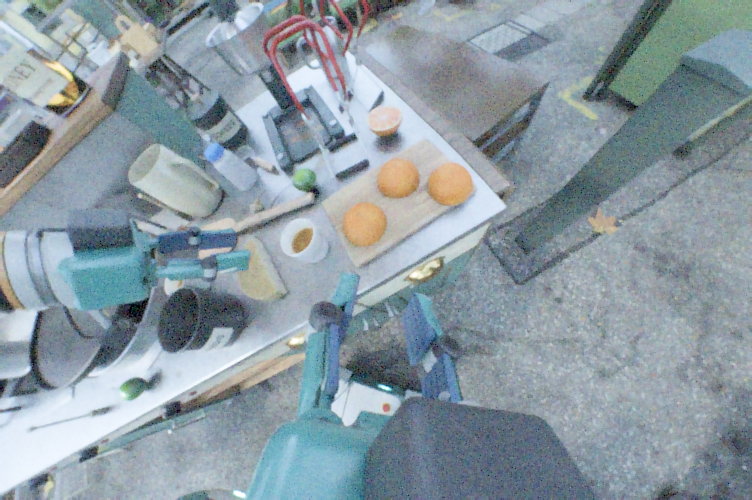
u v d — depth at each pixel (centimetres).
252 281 35.9
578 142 123.9
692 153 104.2
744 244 86.1
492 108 94.8
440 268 43.1
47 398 45.8
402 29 133.2
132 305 40.2
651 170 107.7
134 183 35.3
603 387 86.8
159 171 35.8
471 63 107.4
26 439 44.2
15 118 34.8
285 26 22.3
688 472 70.0
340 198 37.8
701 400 75.4
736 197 92.4
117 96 35.6
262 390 126.4
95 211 14.3
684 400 77.1
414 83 112.3
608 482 76.1
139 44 172.1
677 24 81.1
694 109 32.3
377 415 5.1
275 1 191.1
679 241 94.5
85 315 36.2
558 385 92.0
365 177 37.9
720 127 86.2
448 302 116.5
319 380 6.6
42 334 38.9
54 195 39.4
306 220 32.7
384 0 216.7
